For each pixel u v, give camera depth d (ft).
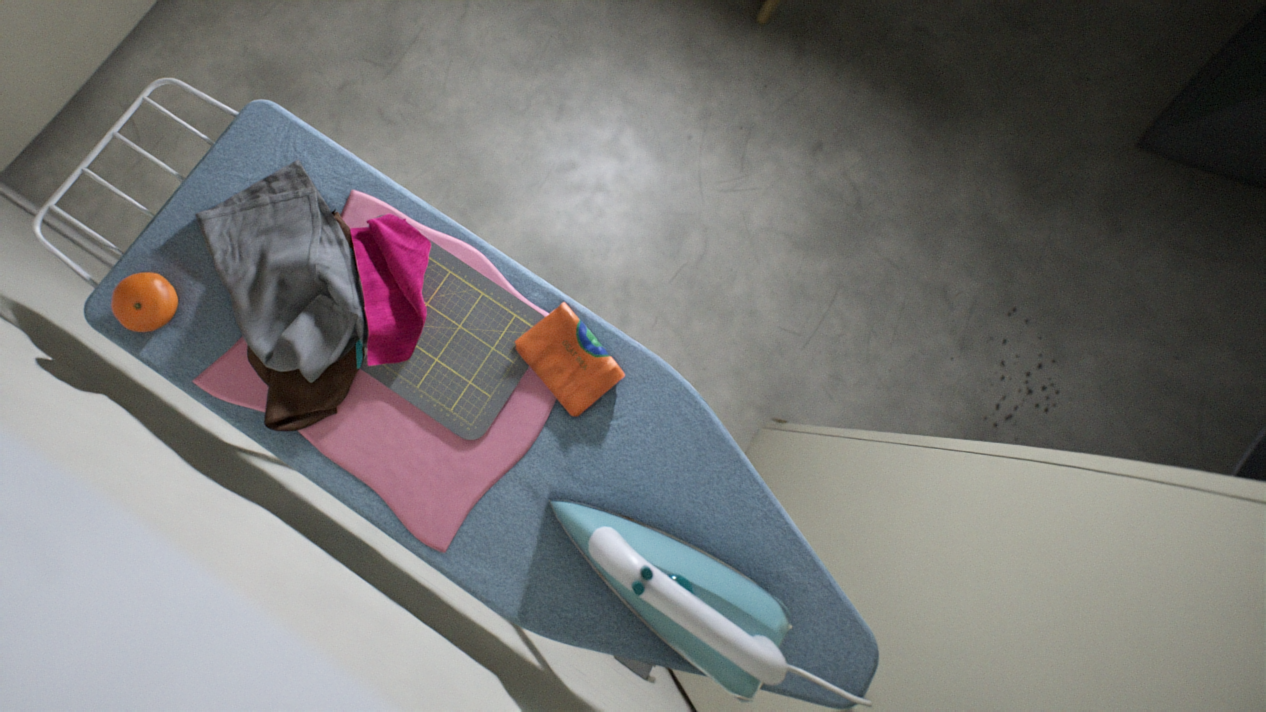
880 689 2.696
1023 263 5.798
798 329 5.646
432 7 6.083
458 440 2.672
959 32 6.170
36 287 3.541
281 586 2.139
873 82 6.063
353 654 2.028
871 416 5.533
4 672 0.554
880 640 2.835
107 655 0.615
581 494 2.649
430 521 2.614
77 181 5.710
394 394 2.697
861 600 3.081
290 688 0.727
